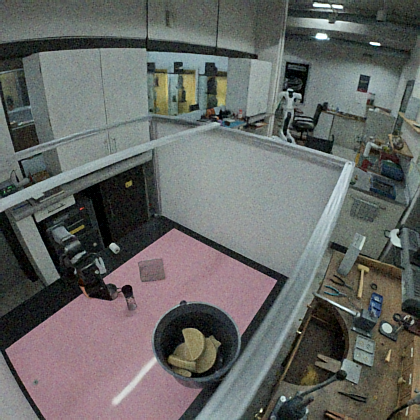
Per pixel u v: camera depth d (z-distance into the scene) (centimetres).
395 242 88.3
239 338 78.4
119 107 181.8
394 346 82.9
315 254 41.9
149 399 76.2
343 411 63.9
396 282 114.0
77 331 96.4
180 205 160.2
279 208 116.5
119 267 132.2
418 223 181.5
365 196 222.9
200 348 78.7
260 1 343.7
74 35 156.5
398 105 440.3
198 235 160.5
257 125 395.6
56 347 88.1
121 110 184.7
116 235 223.4
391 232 93.4
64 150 156.1
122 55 163.2
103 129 111.9
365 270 119.3
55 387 73.8
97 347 91.5
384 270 119.9
